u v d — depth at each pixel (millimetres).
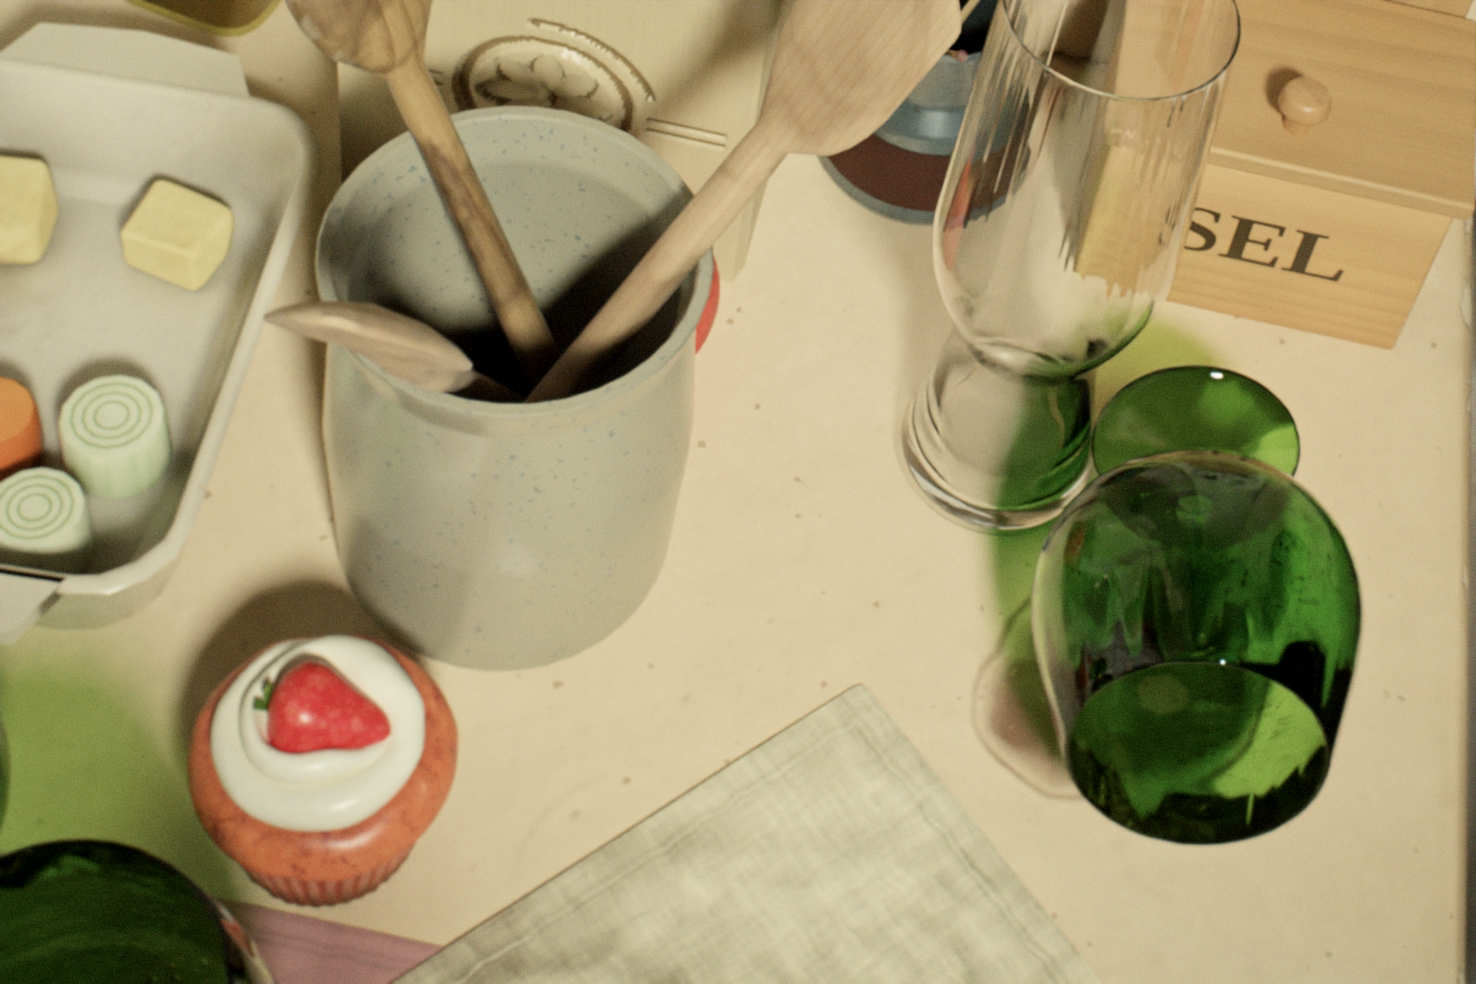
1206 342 939
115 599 759
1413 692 850
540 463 714
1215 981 769
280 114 879
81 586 744
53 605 758
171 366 852
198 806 709
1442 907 797
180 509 768
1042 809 798
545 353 785
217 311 871
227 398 796
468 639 778
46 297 863
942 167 937
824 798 786
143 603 783
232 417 849
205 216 872
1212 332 943
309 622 802
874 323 920
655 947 744
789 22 725
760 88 848
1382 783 824
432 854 756
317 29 715
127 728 768
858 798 788
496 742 784
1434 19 942
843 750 799
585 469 725
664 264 736
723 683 811
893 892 769
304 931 733
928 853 780
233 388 799
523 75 865
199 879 740
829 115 703
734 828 774
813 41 715
